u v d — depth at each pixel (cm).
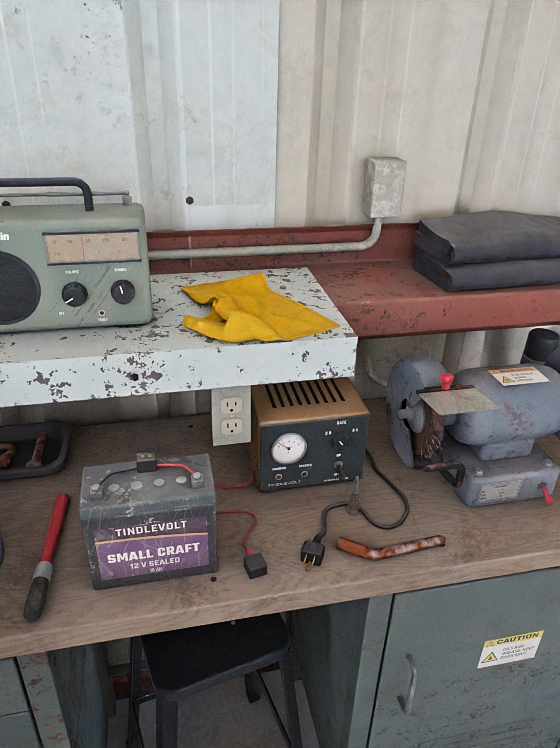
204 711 159.7
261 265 114.6
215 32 94.2
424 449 96.0
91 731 117.8
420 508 100.5
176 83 96.5
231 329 84.3
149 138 102.2
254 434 100.0
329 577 87.3
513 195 119.5
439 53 103.7
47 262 81.0
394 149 110.0
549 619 107.1
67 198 101.1
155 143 102.8
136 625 81.1
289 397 101.8
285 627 111.9
